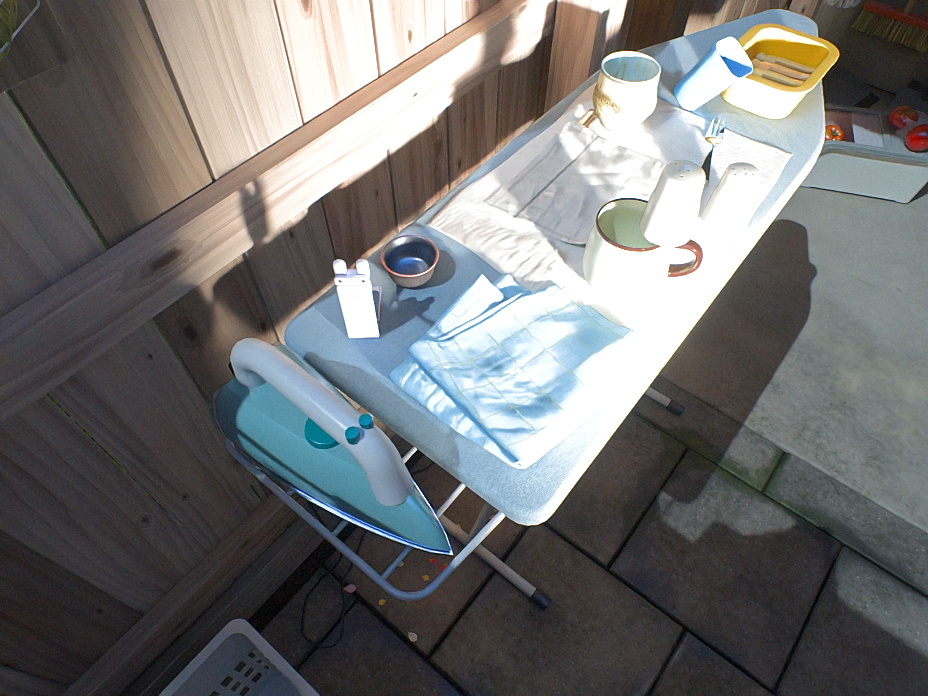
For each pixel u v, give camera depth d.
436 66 0.901
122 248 0.680
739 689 1.311
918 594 1.423
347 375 0.709
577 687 1.311
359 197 0.978
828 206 2.168
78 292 0.644
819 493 1.562
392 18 0.838
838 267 2.004
